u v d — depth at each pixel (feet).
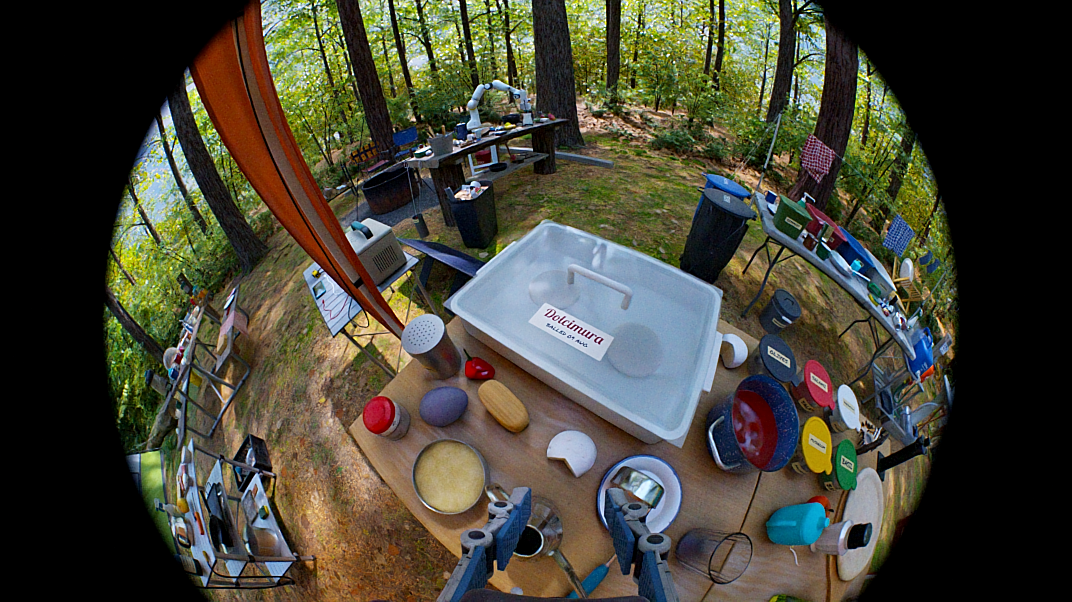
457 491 0.898
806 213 2.293
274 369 4.677
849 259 2.186
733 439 0.754
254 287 7.962
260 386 4.323
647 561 0.202
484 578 0.227
